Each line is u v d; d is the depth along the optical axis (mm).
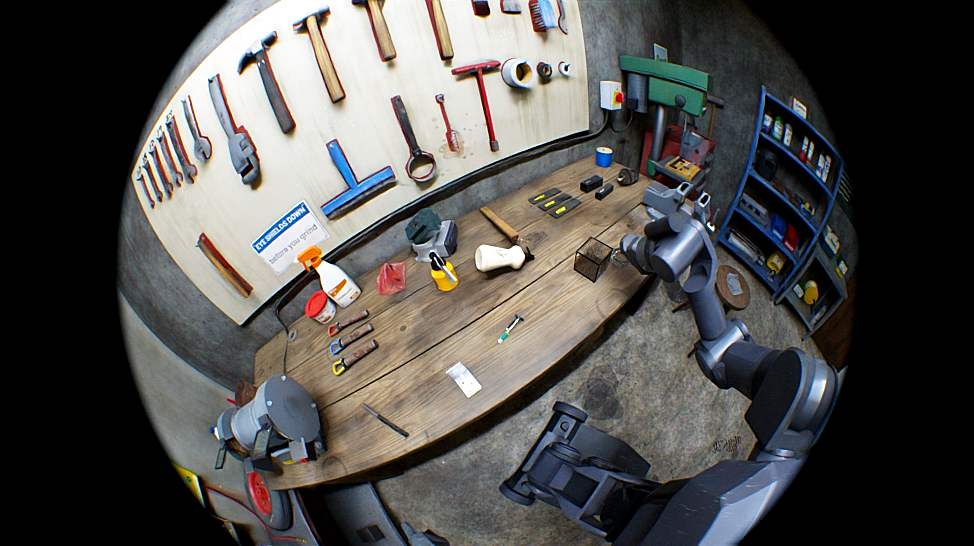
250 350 625
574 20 521
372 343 576
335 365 549
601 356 1256
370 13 281
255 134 316
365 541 465
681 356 1081
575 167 1034
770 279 956
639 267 492
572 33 567
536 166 968
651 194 688
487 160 803
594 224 747
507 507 766
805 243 539
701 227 283
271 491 253
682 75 531
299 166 461
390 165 628
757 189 989
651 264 353
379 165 608
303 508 303
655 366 1106
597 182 860
